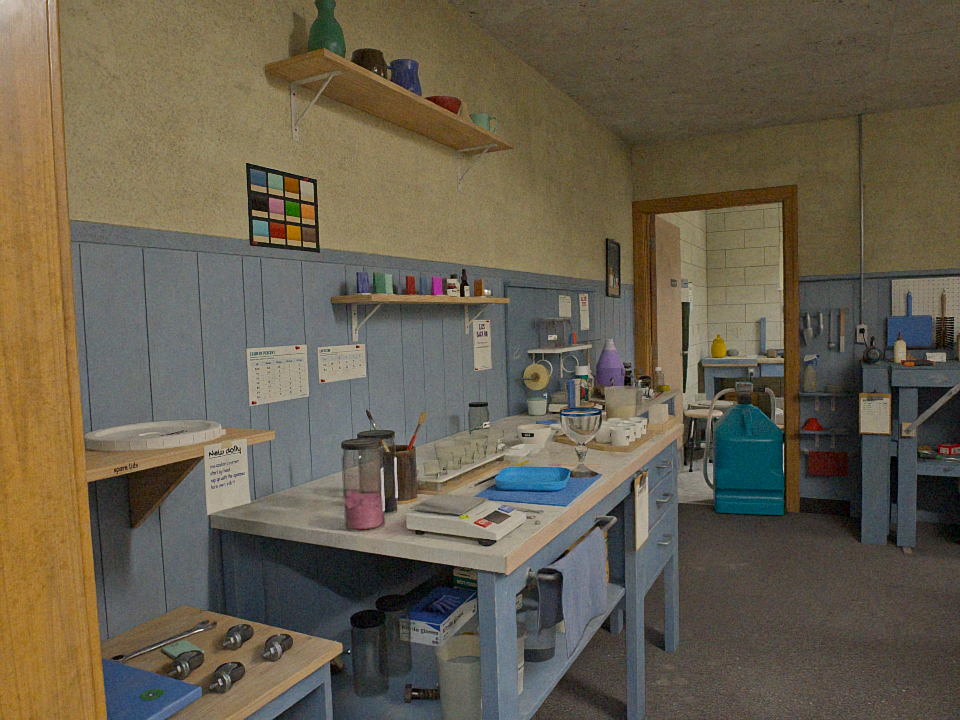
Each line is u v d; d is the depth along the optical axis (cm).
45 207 53.6
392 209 222.9
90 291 131.9
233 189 163.8
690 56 316.2
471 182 271.1
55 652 54.1
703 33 290.1
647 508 221.6
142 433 127.7
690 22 278.3
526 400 314.3
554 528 143.0
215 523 156.5
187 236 152.1
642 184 482.8
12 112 51.2
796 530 412.3
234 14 163.6
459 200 262.5
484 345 280.6
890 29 288.6
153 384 144.5
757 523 429.3
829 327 434.5
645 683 246.8
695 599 318.5
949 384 356.6
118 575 136.9
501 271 295.3
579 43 297.2
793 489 449.4
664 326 517.3
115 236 136.6
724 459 449.4
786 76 346.2
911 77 350.4
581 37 291.3
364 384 209.7
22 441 52.0
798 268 441.0
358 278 194.4
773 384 740.8
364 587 209.4
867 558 360.7
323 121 192.7
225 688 112.5
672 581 266.6
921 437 415.1
